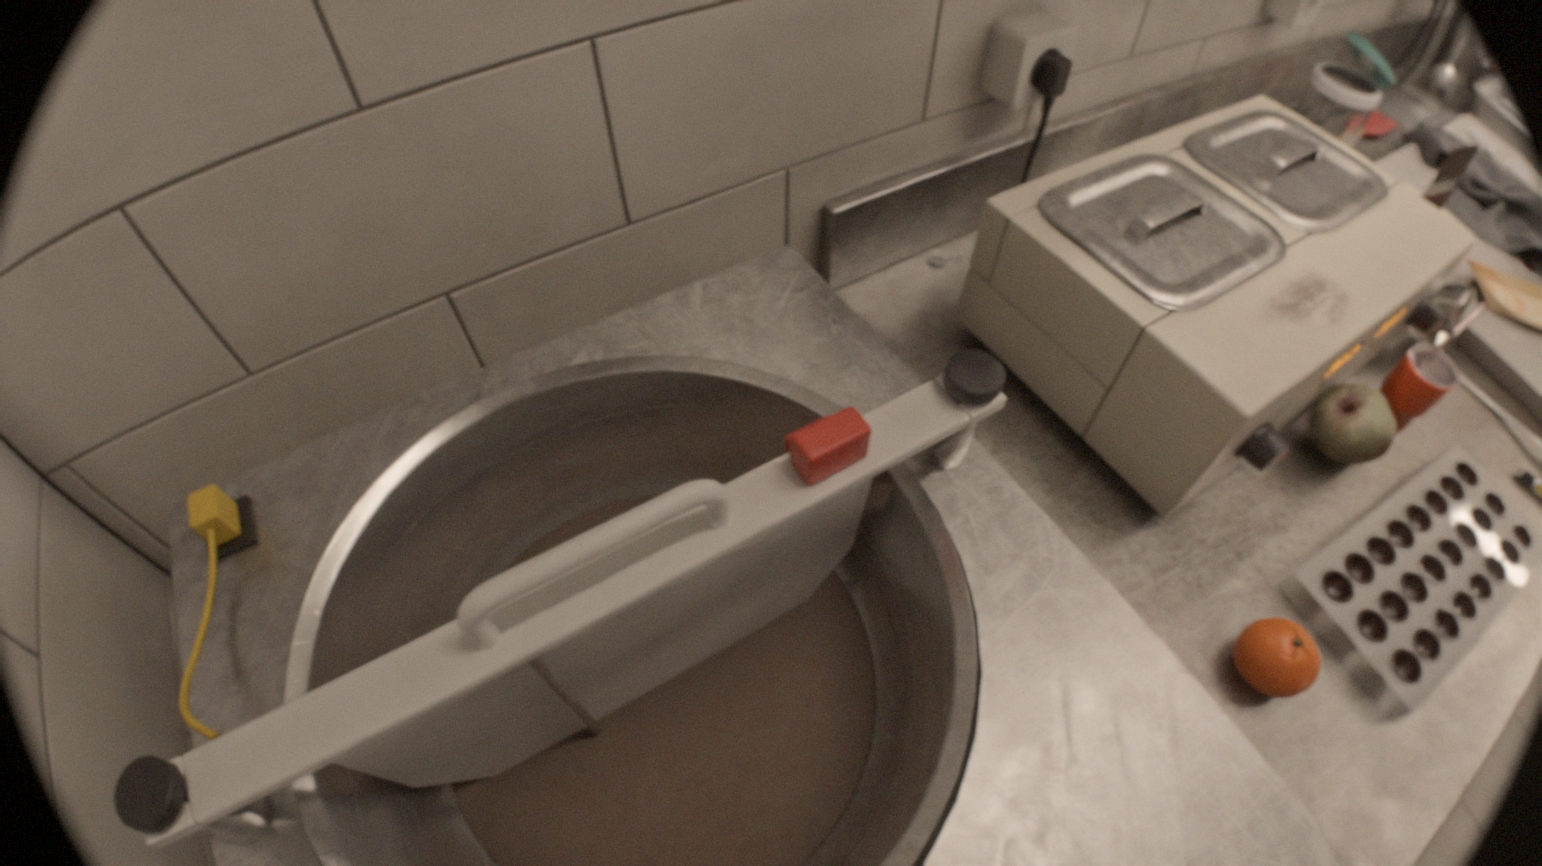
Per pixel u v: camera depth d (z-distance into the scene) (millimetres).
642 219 563
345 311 478
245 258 412
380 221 447
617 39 446
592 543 249
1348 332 490
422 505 367
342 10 349
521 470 411
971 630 301
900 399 327
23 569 359
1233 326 492
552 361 407
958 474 359
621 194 536
